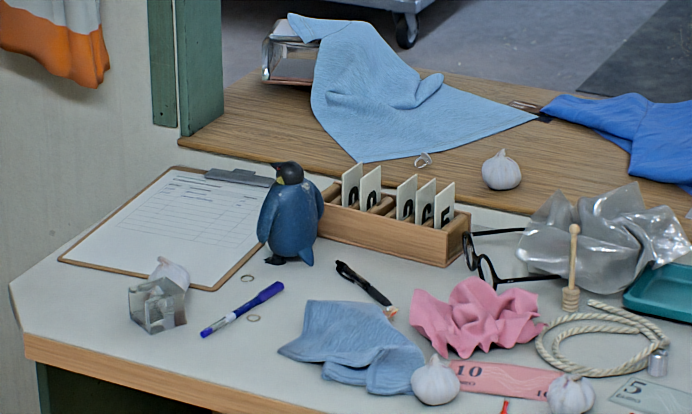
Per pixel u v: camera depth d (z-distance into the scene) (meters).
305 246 2.109
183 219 2.232
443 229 2.095
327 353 1.897
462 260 2.127
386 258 2.134
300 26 2.521
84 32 2.312
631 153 2.307
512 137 2.378
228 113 2.471
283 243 2.094
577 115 2.410
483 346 1.918
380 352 1.847
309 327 1.948
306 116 2.454
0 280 2.668
